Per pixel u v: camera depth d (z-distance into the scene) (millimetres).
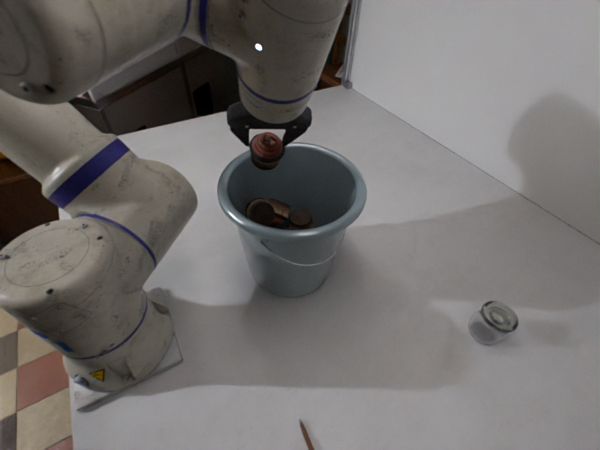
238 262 796
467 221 913
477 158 1089
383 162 1111
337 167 669
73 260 429
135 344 553
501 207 957
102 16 182
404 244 847
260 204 669
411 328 681
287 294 704
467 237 869
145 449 524
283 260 591
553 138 871
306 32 256
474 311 712
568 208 897
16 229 1773
